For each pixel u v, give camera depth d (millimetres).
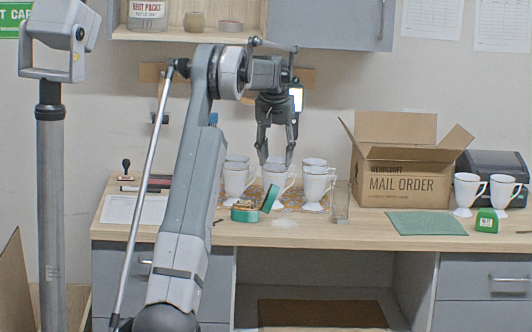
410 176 2966
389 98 3227
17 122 3187
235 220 2786
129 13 2919
